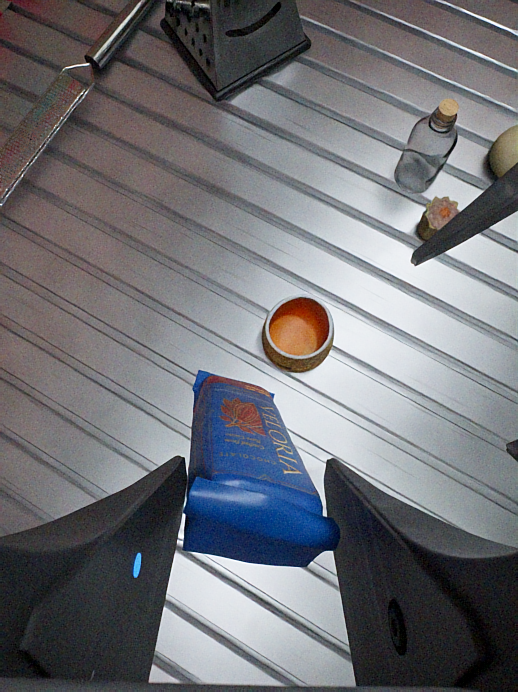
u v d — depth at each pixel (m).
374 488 0.107
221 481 0.115
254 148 0.475
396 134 0.470
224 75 0.467
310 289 0.457
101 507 0.090
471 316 0.432
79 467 0.424
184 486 0.142
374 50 0.492
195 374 0.435
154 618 0.110
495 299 0.433
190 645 0.392
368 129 0.476
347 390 0.425
